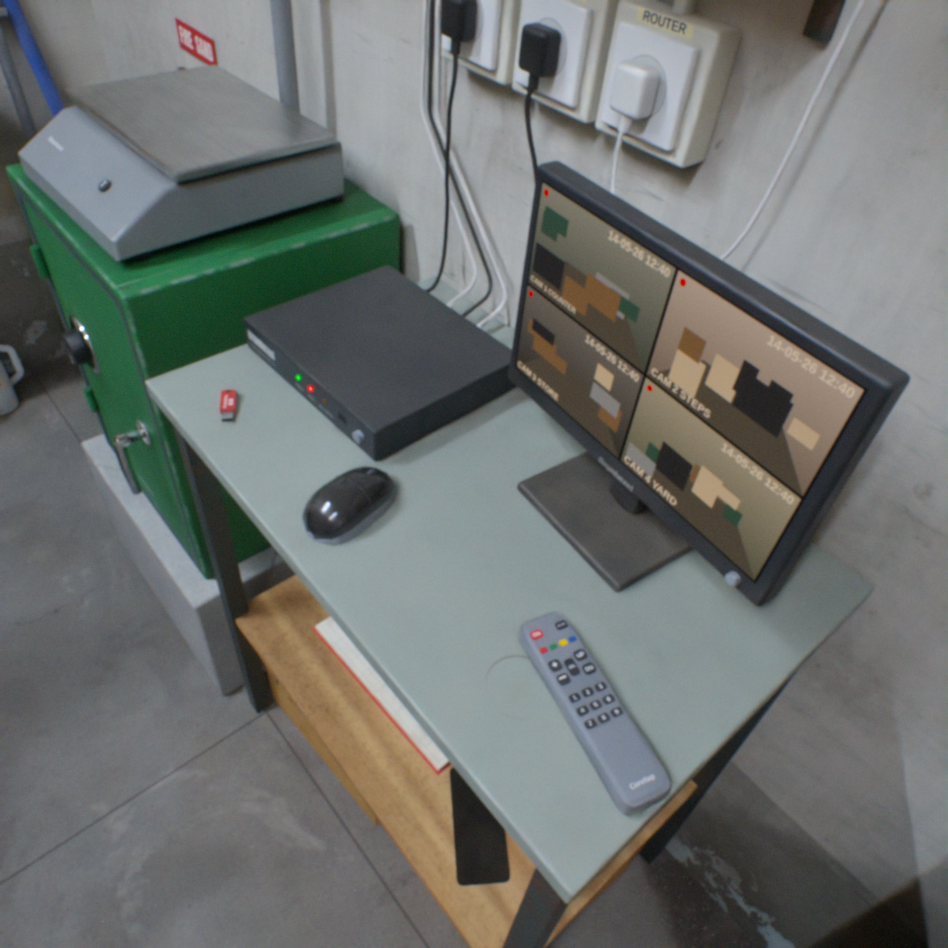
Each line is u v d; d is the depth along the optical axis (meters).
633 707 0.617
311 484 0.766
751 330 0.525
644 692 0.627
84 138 0.968
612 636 0.664
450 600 0.678
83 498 1.738
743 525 0.600
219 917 1.160
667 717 0.613
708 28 0.597
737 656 0.660
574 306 0.677
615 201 0.609
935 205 0.556
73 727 1.353
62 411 1.941
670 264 0.565
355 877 1.215
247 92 1.056
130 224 0.869
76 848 1.212
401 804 0.997
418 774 1.028
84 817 1.247
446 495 0.770
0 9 1.526
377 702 1.096
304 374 0.823
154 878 1.191
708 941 1.190
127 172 0.908
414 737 1.055
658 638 0.667
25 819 1.237
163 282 0.884
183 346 0.947
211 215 0.931
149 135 0.926
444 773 1.032
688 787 1.045
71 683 1.413
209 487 0.975
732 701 0.628
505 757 0.578
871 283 0.616
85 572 1.593
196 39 1.348
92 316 1.045
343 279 1.056
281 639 1.160
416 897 1.201
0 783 1.274
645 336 0.615
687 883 1.249
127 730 1.357
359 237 1.031
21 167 1.064
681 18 0.612
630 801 0.542
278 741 1.365
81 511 1.710
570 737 0.594
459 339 0.887
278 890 1.193
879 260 0.603
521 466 0.810
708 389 0.578
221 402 0.833
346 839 1.255
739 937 1.198
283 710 1.402
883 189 0.578
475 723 0.596
